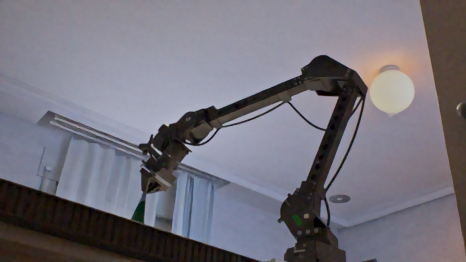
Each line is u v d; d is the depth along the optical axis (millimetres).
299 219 1157
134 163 4184
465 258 4158
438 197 4495
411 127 3722
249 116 3722
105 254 762
